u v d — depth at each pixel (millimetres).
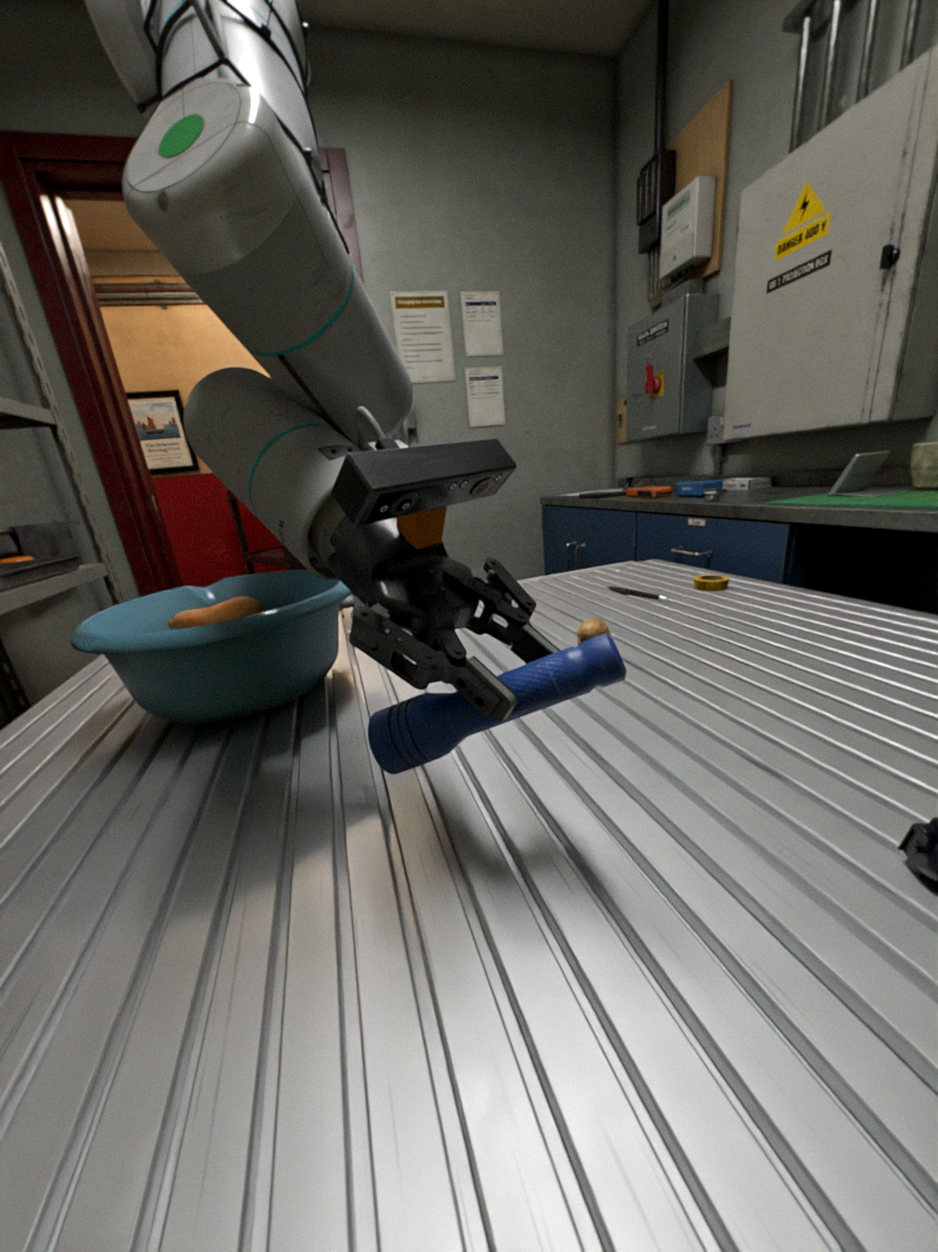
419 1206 164
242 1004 235
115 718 581
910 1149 165
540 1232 155
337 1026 221
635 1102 193
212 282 269
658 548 1290
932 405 949
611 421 2029
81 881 326
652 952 240
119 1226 166
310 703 563
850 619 647
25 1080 219
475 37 1517
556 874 291
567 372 1919
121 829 375
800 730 419
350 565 306
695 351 1422
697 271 1449
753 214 1127
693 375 1457
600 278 1848
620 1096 187
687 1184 170
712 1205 158
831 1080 189
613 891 276
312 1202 167
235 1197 170
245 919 283
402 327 1713
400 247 1643
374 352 351
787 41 1105
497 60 1563
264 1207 175
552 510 1902
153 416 2847
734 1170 164
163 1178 186
